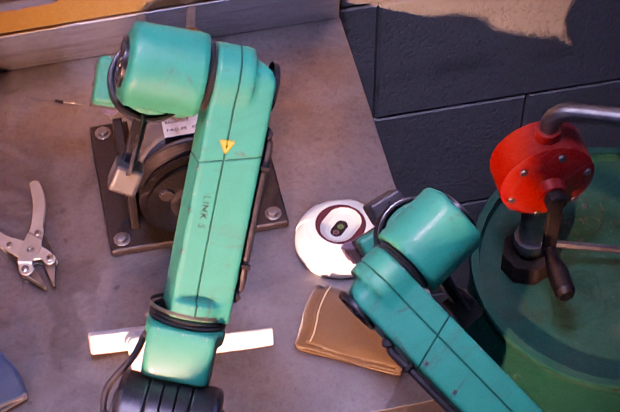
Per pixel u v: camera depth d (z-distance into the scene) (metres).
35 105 1.936
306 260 1.772
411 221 1.344
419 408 1.680
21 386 1.663
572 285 1.888
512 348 1.972
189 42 1.244
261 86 1.260
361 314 1.338
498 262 2.051
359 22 2.093
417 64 2.177
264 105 1.264
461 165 2.363
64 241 1.806
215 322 1.291
